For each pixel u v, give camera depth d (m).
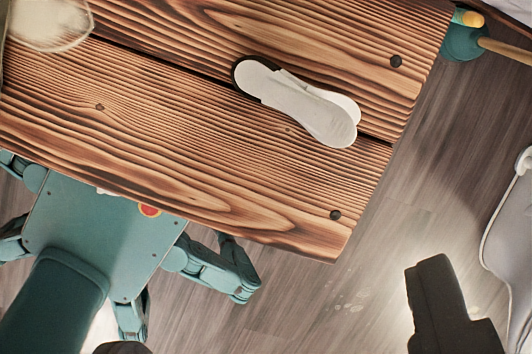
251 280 0.954
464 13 0.685
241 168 0.323
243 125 0.315
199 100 0.310
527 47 1.057
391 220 1.177
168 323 1.265
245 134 0.317
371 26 0.298
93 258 0.897
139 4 0.294
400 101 0.312
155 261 0.898
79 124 0.314
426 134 1.115
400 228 1.184
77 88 0.307
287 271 1.214
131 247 0.889
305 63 0.305
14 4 0.290
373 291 1.239
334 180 0.326
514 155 1.134
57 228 0.879
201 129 0.316
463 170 1.142
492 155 1.133
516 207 1.107
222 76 0.307
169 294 1.235
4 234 0.942
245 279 0.948
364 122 0.316
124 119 0.313
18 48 0.299
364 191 0.329
